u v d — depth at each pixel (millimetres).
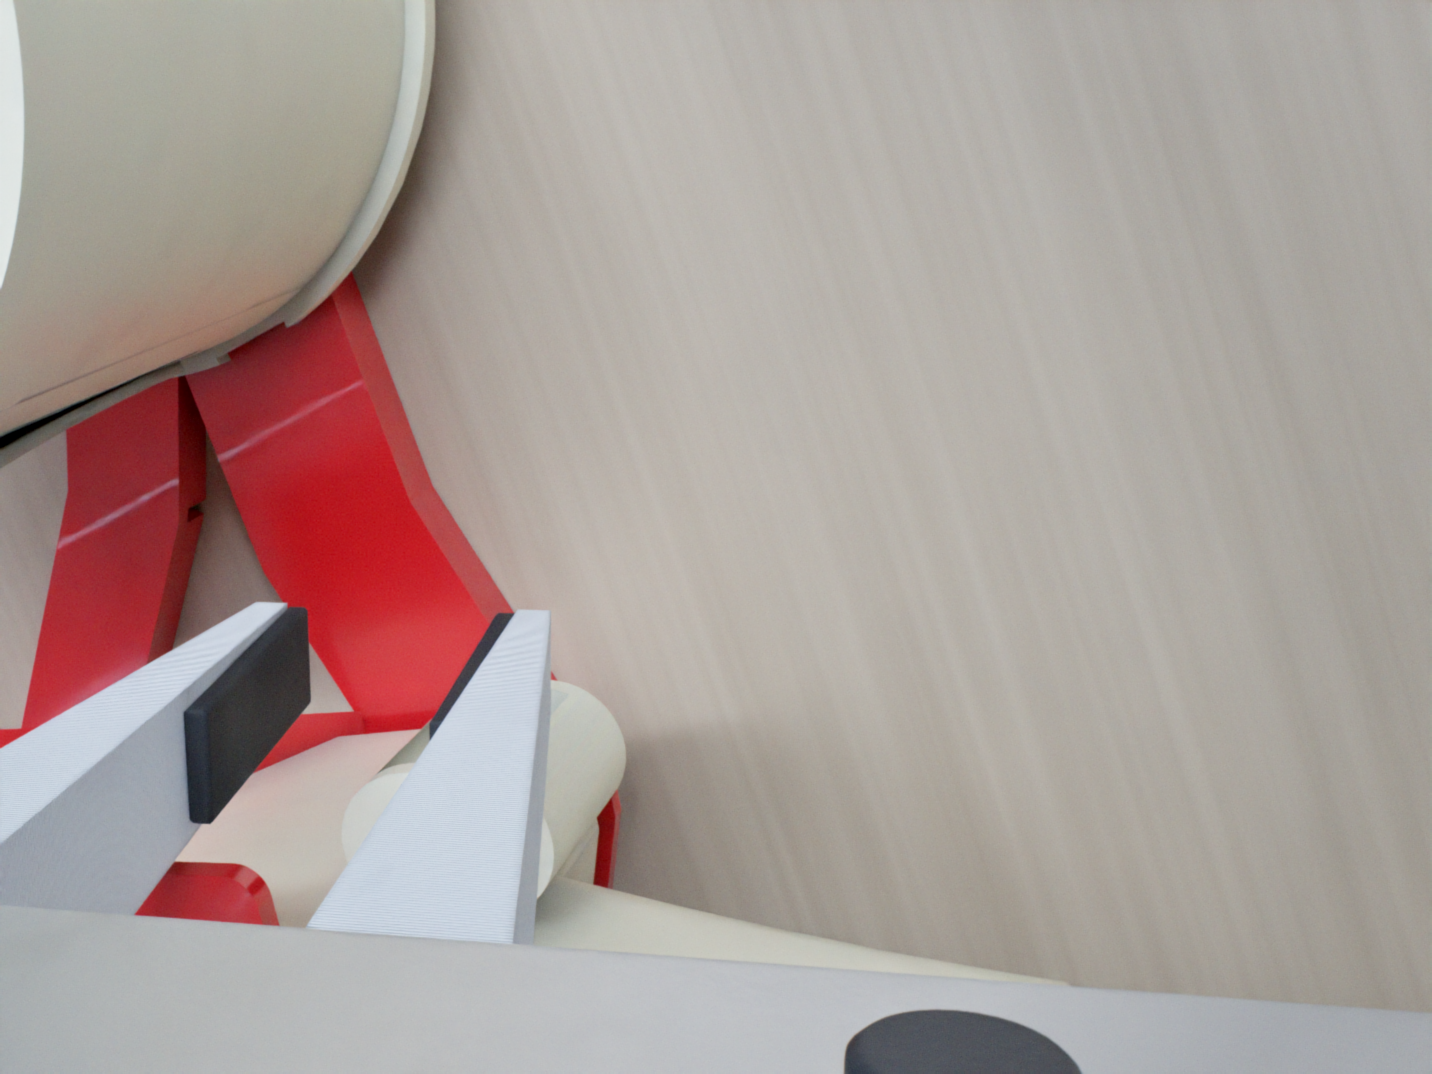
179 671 155
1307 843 203
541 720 145
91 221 153
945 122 194
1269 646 198
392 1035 58
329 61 185
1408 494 188
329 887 190
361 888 106
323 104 186
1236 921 209
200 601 253
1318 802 201
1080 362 196
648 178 209
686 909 195
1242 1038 55
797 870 229
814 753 223
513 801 120
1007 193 194
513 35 210
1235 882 208
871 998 59
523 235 217
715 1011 58
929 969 182
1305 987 208
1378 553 191
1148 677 204
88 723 141
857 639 216
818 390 209
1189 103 184
